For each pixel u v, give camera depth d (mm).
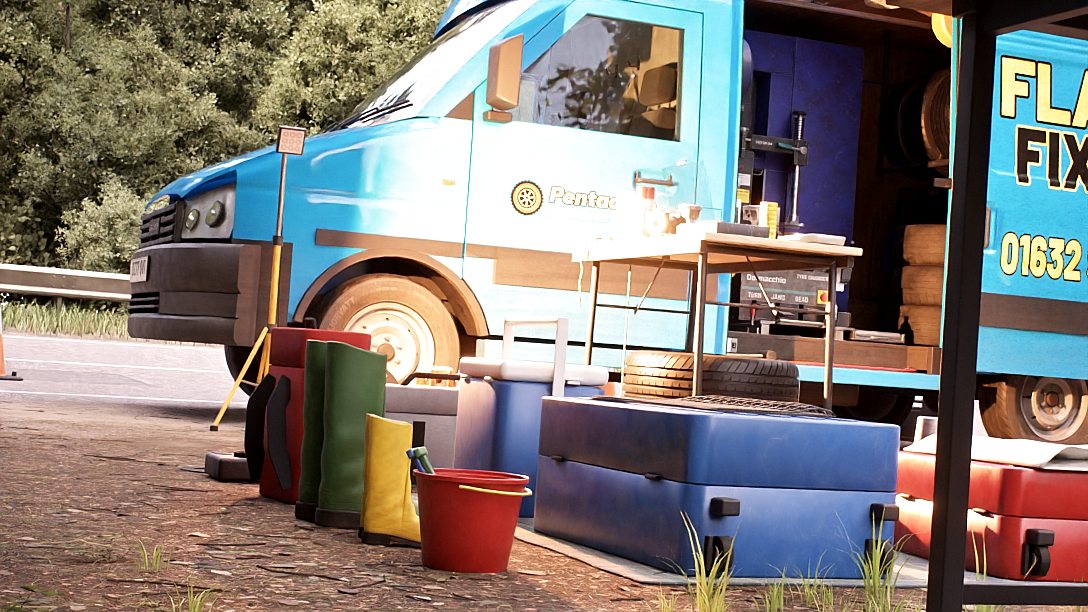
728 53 7853
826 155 9349
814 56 9324
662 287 7662
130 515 3233
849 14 9362
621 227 5964
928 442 3598
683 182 7720
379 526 3032
